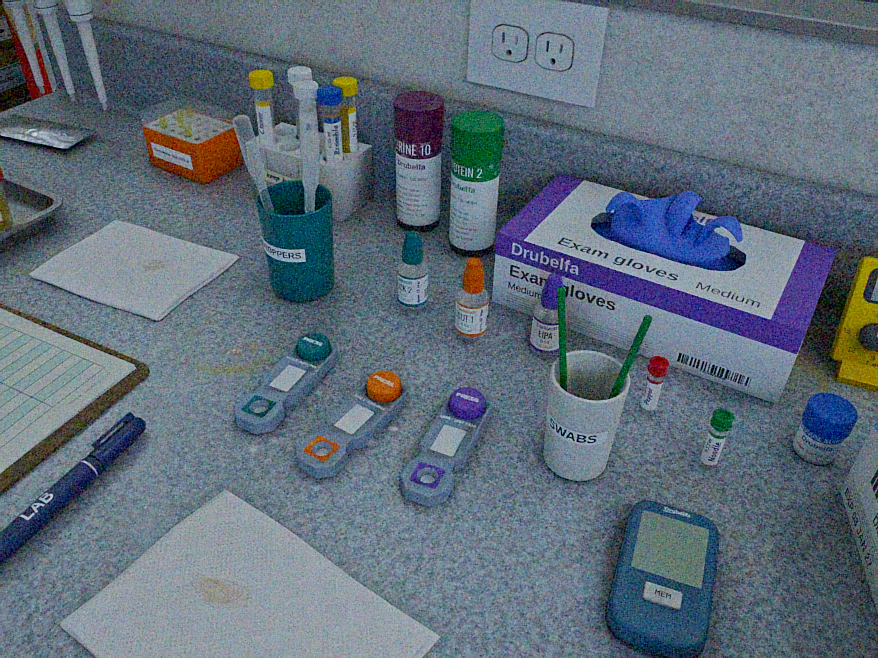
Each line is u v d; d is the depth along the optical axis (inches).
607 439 18.56
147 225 28.98
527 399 21.82
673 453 20.28
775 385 21.49
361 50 30.01
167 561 17.19
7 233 26.81
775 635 16.23
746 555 17.80
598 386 19.37
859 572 17.49
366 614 16.25
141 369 22.37
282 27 31.31
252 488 19.11
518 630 16.22
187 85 34.50
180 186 31.45
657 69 24.76
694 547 17.12
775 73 23.10
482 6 26.37
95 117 36.75
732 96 24.06
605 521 18.50
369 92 29.79
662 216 23.36
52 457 19.80
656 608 15.90
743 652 15.92
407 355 23.25
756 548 17.96
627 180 26.33
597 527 18.36
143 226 28.91
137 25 35.37
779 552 17.88
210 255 27.08
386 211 30.12
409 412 21.32
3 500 18.69
